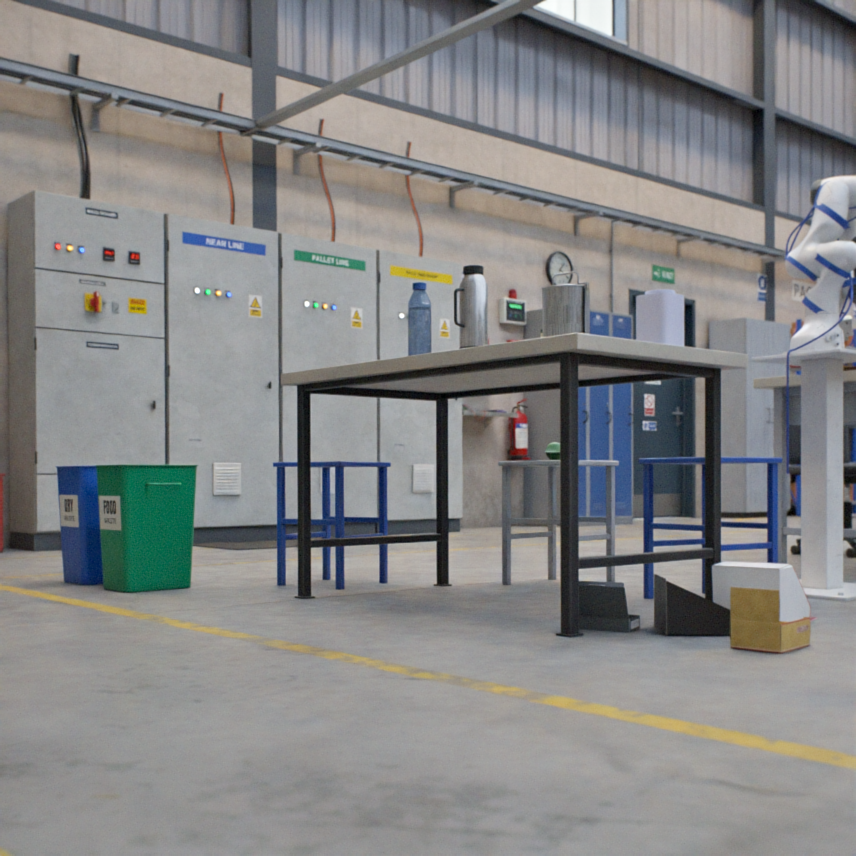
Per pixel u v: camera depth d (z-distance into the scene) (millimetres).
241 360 6868
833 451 3735
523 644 2593
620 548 6133
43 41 6483
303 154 7615
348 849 1161
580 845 1171
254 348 6930
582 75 9935
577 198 9595
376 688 2054
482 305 3093
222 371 6780
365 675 2191
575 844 1174
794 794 1357
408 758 1538
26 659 2402
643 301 2969
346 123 7945
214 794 1366
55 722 1776
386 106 8200
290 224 7632
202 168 7179
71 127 6597
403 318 7730
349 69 8211
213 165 7232
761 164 11661
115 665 2320
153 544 3862
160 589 3888
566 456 2716
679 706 1882
